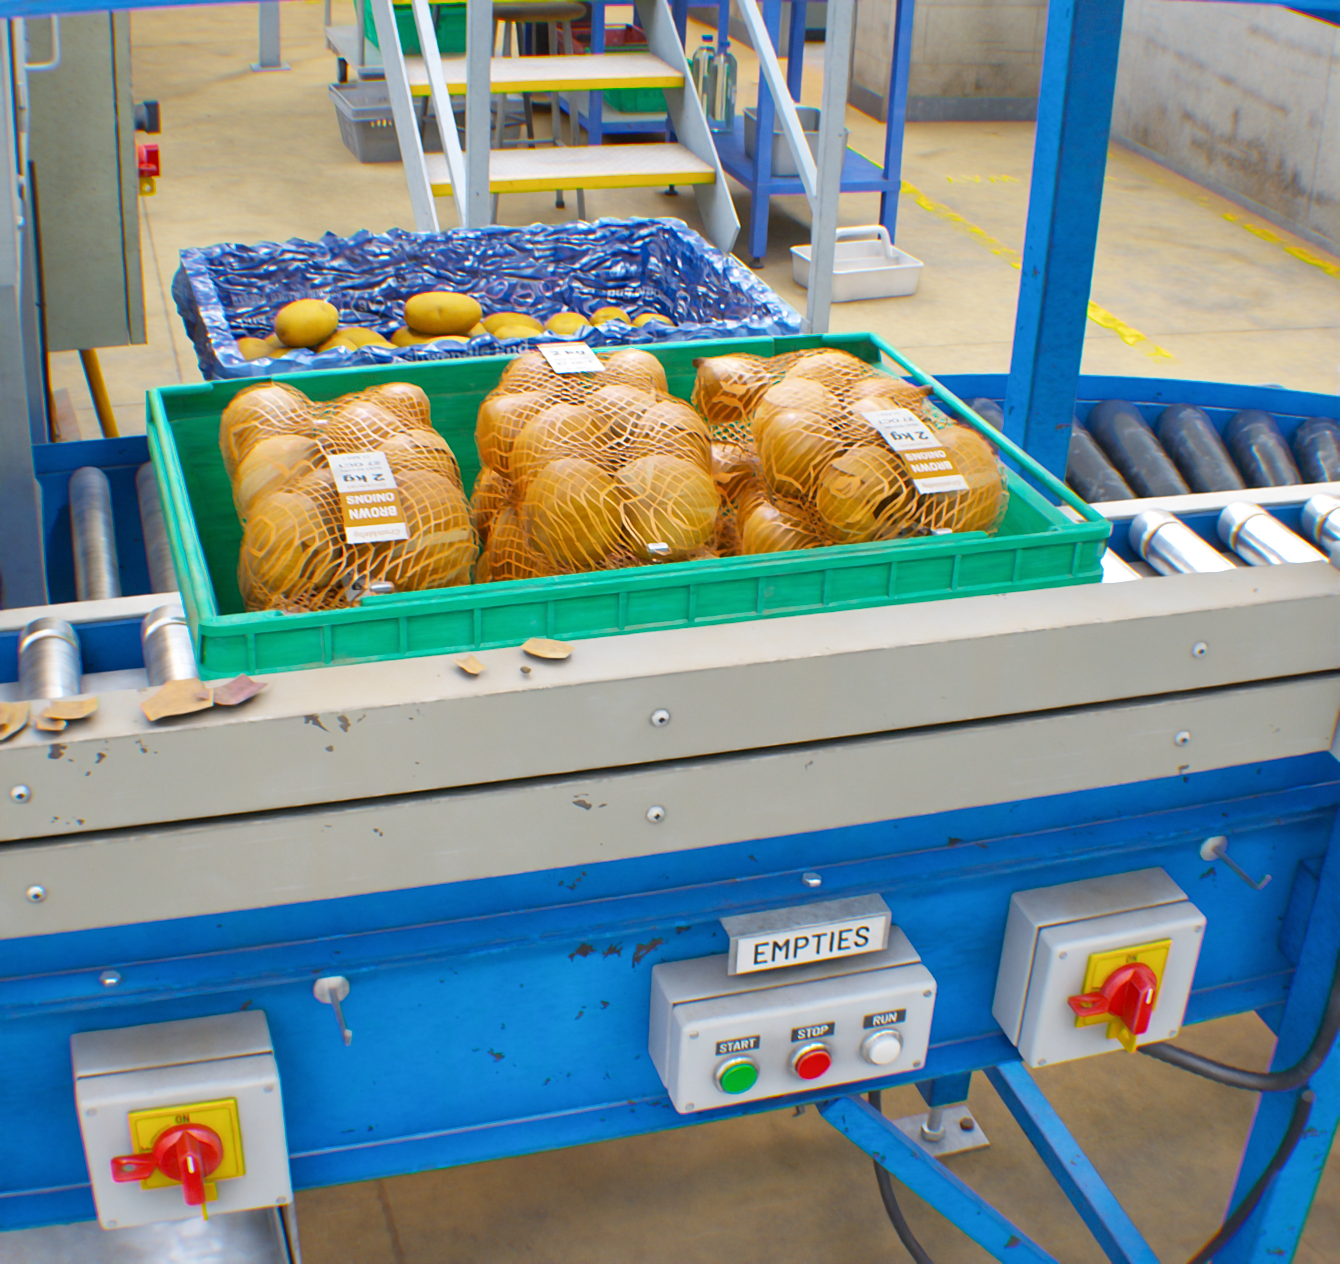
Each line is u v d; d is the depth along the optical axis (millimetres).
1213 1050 2371
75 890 955
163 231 5349
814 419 1328
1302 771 1374
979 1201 1452
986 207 5913
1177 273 5399
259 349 2197
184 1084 1119
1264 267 5522
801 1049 1244
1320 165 5692
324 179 5890
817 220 4124
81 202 2365
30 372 2313
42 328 2313
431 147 6118
